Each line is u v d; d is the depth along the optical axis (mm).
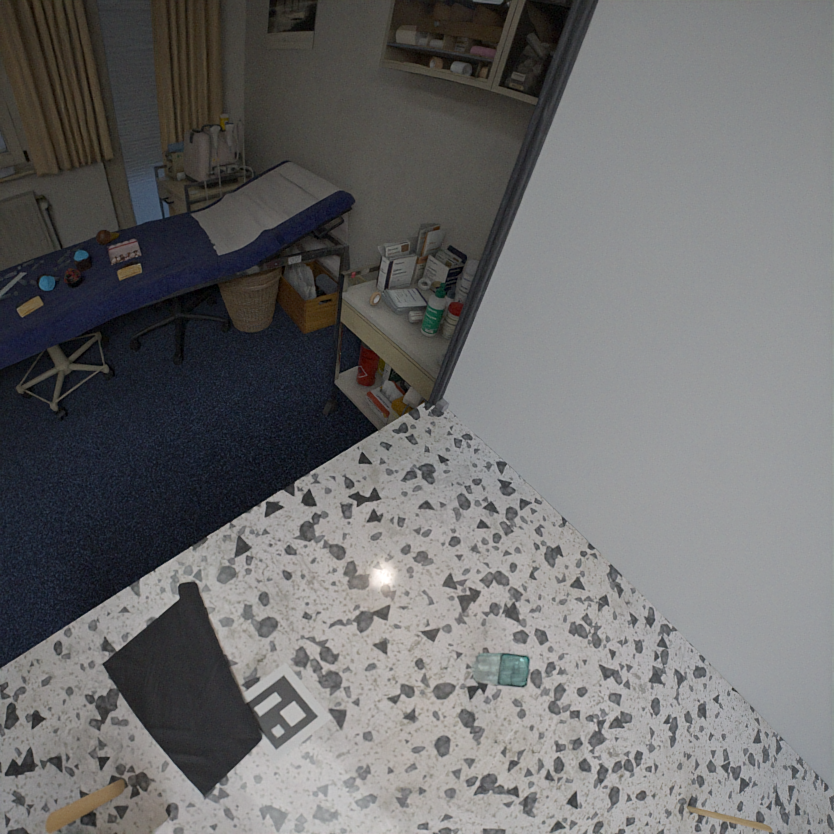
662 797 347
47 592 910
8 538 956
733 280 288
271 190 1456
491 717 416
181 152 1627
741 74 181
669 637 526
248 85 1738
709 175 254
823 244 204
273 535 519
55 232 1540
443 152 1157
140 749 293
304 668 415
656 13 195
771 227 234
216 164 1588
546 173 381
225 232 1357
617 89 267
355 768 347
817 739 345
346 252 1581
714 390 356
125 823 232
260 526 523
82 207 1623
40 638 813
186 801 272
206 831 256
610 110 286
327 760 347
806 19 124
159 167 1689
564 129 333
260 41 1448
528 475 668
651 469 469
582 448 549
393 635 468
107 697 317
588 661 485
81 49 984
